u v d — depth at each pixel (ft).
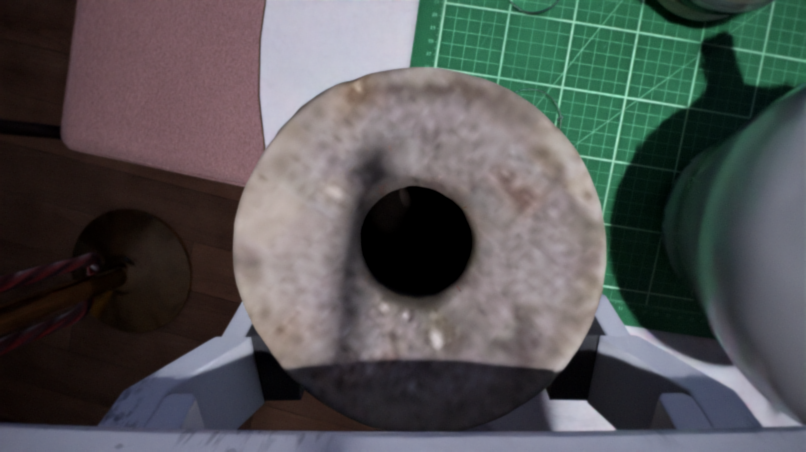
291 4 1.218
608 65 1.191
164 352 3.978
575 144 1.218
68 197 3.858
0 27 3.713
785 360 0.670
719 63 1.178
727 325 0.784
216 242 3.842
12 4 3.687
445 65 1.210
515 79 1.206
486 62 1.205
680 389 0.261
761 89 1.180
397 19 1.211
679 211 1.067
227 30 2.161
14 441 0.204
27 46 3.722
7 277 2.641
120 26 2.180
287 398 0.340
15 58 3.738
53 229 3.895
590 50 1.189
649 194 1.225
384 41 1.219
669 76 1.187
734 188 0.763
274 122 1.257
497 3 1.186
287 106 1.250
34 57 3.730
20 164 3.844
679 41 1.176
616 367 0.301
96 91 2.222
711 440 0.199
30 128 2.148
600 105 1.204
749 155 0.759
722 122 1.194
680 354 1.281
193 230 3.840
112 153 2.273
